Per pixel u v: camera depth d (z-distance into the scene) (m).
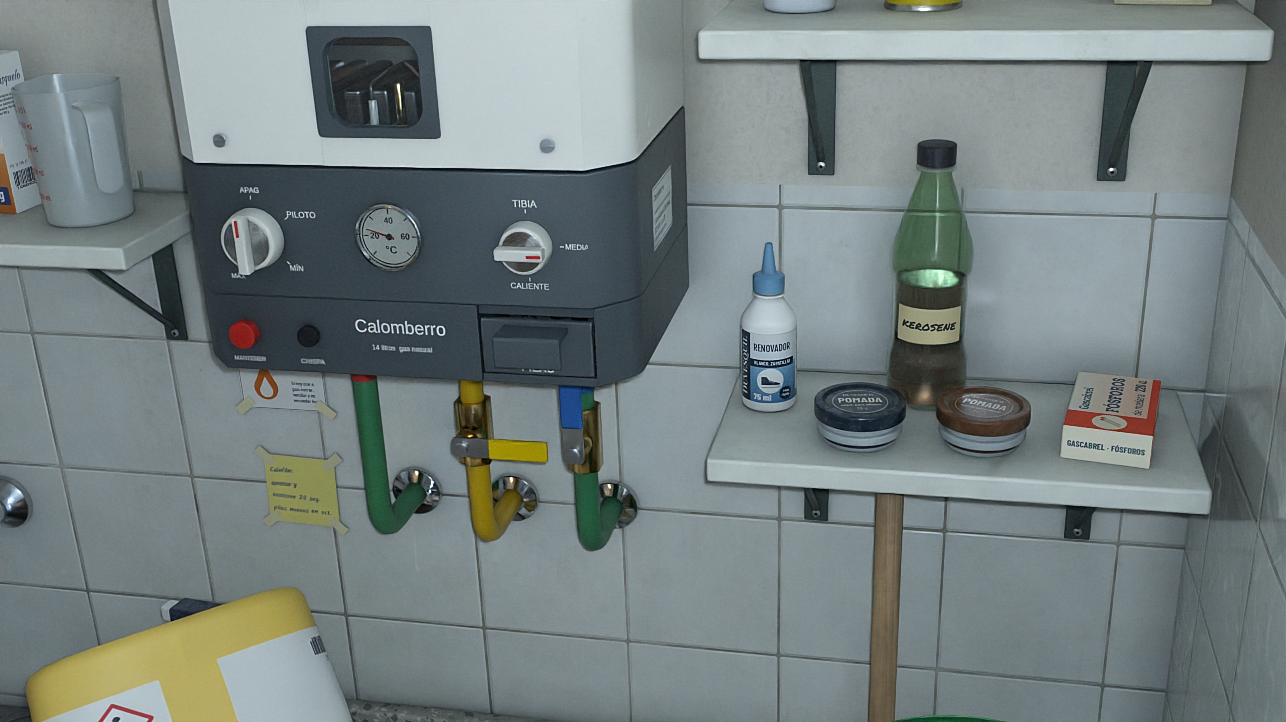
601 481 1.331
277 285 1.058
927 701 1.346
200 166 1.034
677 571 1.351
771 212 1.194
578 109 0.955
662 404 1.286
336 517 1.411
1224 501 1.072
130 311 1.372
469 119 0.975
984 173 1.143
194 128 1.023
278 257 1.044
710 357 1.258
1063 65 1.097
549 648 1.419
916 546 1.286
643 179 1.023
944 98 1.127
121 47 1.266
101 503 1.471
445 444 1.353
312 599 1.460
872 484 1.061
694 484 1.311
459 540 1.392
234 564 1.464
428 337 1.048
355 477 1.390
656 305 1.092
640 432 1.302
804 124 1.159
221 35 0.991
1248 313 1.021
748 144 1.176
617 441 1.311
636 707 1.423
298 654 1.247
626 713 1.429
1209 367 1.156
